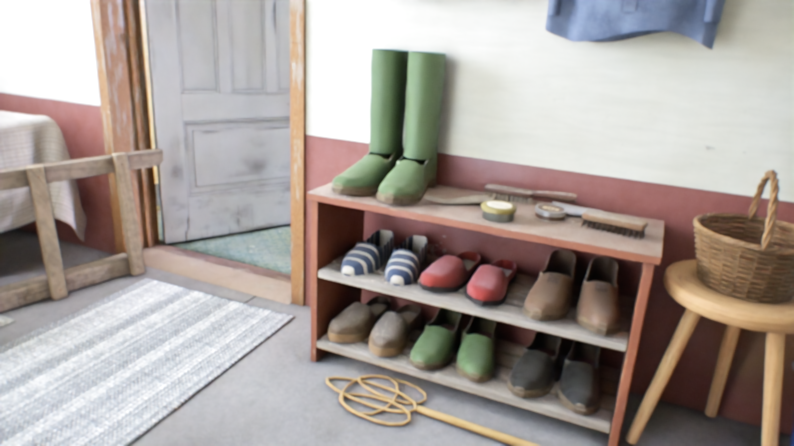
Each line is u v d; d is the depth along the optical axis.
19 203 2.072
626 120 1.467
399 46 1.657
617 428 1.378
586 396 1.411
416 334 1.760
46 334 1.770
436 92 1.540
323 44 1.753
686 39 1.366
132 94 2.250
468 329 1.679
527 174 1.607
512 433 1.455
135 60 2.220
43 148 2.125
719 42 1.341
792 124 1.326
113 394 1.509
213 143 2.491
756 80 1.332
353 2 1.678
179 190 2.458
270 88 2.569
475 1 1.538
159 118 2.328
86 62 2.171
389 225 1.829
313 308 1.658
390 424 1.453
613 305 1.381
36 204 1.894
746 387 1.522
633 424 1.410
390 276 1.559
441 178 1.714
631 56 1.423
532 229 1.359
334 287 1.732
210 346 1.755
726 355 1.441
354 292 1.865
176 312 1.945
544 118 1.547
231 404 1.504
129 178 2.134
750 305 1.186
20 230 2.600
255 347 1.768
